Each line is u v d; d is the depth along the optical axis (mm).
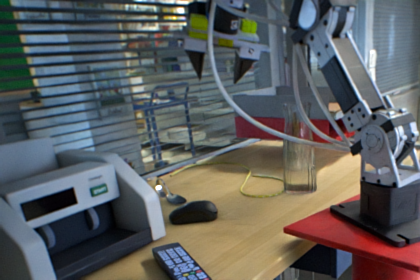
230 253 811
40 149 855
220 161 1447
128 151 1619
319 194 1096
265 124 1378
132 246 814
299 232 792
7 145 803
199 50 907
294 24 745
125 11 1149
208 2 865
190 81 5995
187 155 5741
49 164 876
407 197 765
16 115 4465
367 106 726
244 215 986
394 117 714
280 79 1783
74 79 1424
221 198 1101
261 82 1758
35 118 1009
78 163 864
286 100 1311
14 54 942
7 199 668
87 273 742
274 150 1558
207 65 5466
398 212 770
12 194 672
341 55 739
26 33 962
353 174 1242
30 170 846
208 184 1216
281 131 1362
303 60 766
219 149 1568
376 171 754
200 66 938
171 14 1287
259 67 1735
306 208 1009
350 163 1352
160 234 869
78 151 874
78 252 788
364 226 780
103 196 811
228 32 893
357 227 798
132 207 844
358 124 743
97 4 1415
